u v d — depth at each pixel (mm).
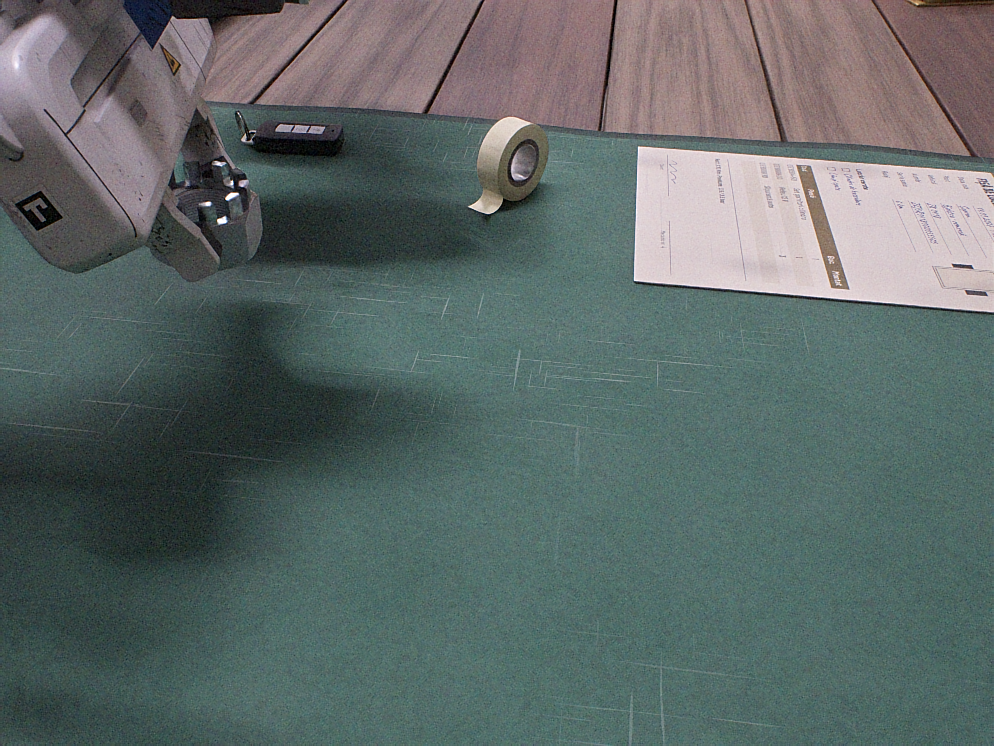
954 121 850
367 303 582
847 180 735
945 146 801
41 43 331
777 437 491
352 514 439
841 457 480
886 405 515
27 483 449
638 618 395
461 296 591
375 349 543
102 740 345
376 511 441
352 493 450
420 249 636
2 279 592
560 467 468
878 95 893
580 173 736
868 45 1011
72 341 542
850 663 380
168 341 544
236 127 788
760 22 1066
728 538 433
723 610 400
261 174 721
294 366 528
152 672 368
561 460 472
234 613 392
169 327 555
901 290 606
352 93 861
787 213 688
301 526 432
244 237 442
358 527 432
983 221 686
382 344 548
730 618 397
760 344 558
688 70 934
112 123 358
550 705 361
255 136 755
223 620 389
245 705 358
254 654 376
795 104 869
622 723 356
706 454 479
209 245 419
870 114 854
